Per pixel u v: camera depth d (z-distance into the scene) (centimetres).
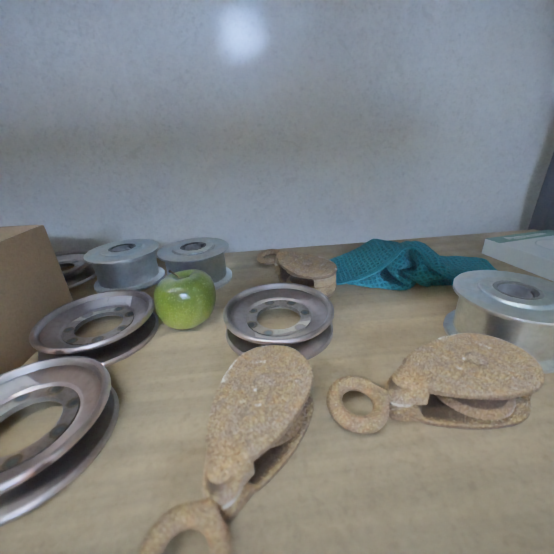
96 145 55.7
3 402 25.1
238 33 50.7
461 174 64.8
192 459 21.8
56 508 19.3
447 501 18.6
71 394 25.6
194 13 49.0
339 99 56.4
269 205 63.6
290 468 20.9
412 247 41.8
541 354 27.4
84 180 58.1
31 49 48.9
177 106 54.3
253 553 16.7
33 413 26.3
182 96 53.7
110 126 54.6
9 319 30.9
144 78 52.1
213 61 52.0
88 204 60.0
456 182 65.5
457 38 54.0
